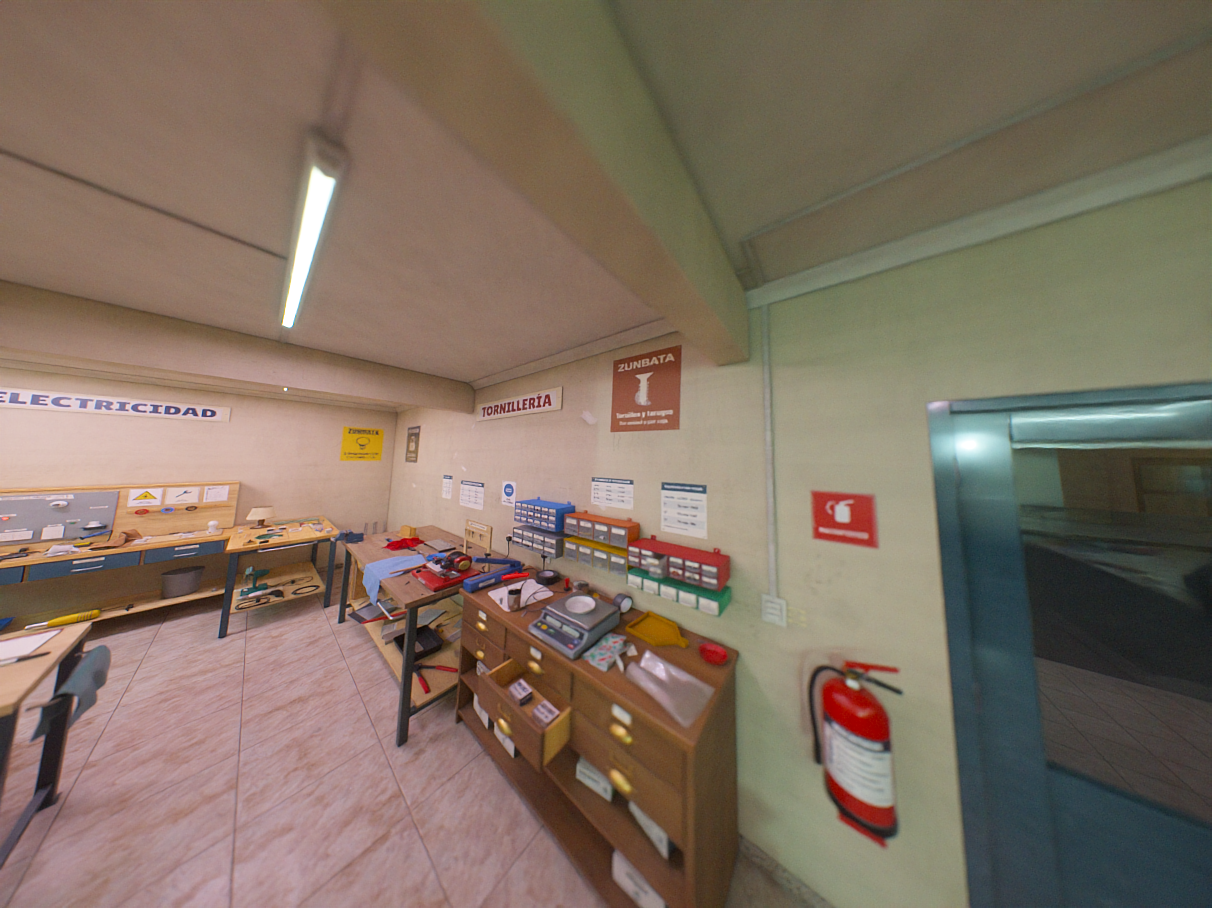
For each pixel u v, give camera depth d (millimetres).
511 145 362
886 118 540
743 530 1084
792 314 1045
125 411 2419
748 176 655
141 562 2183
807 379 998
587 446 1635
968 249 790
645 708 807
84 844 990
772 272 986
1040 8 408
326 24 433
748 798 999
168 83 505
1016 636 704
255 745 1334
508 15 272
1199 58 455
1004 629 716
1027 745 681
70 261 983
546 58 310
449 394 2390
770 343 1082
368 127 568
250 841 1004
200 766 1241
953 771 728
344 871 935
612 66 414
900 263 864
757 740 998
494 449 2272
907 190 683
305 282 1032
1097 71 472
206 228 826
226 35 446
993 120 541
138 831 1026
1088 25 423
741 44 447
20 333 1116
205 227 826
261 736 1377
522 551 1930
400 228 819
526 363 1975
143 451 2483
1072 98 500
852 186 675
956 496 767
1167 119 536
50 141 602
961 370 778
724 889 871
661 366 1372
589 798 950
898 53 454
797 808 914
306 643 2058
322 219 754
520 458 2038
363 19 259
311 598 2702
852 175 649
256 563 2948
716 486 1162
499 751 1258
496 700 1045
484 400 2445
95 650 1114
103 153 625
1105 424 654
